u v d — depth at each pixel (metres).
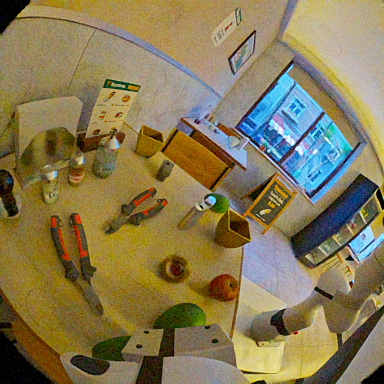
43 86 0.183
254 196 2.558
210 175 0.908
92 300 0.155
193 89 1.065
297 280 1.876
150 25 0.315
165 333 0.106
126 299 0.202
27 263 0.110
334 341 1.006
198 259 0.374
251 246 1.872
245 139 1.612
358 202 1.746
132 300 0.208
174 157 0.892
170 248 0.350
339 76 1.452
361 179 1.891
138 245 0.304
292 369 0.565
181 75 0.769
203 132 1.332
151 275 0.270
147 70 0.516
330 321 0.225
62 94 0.261
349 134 1.964
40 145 0.189
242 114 2.226
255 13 0.634
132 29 0.282
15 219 0.129
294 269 2.065
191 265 0.348
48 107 0.166
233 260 0.443
